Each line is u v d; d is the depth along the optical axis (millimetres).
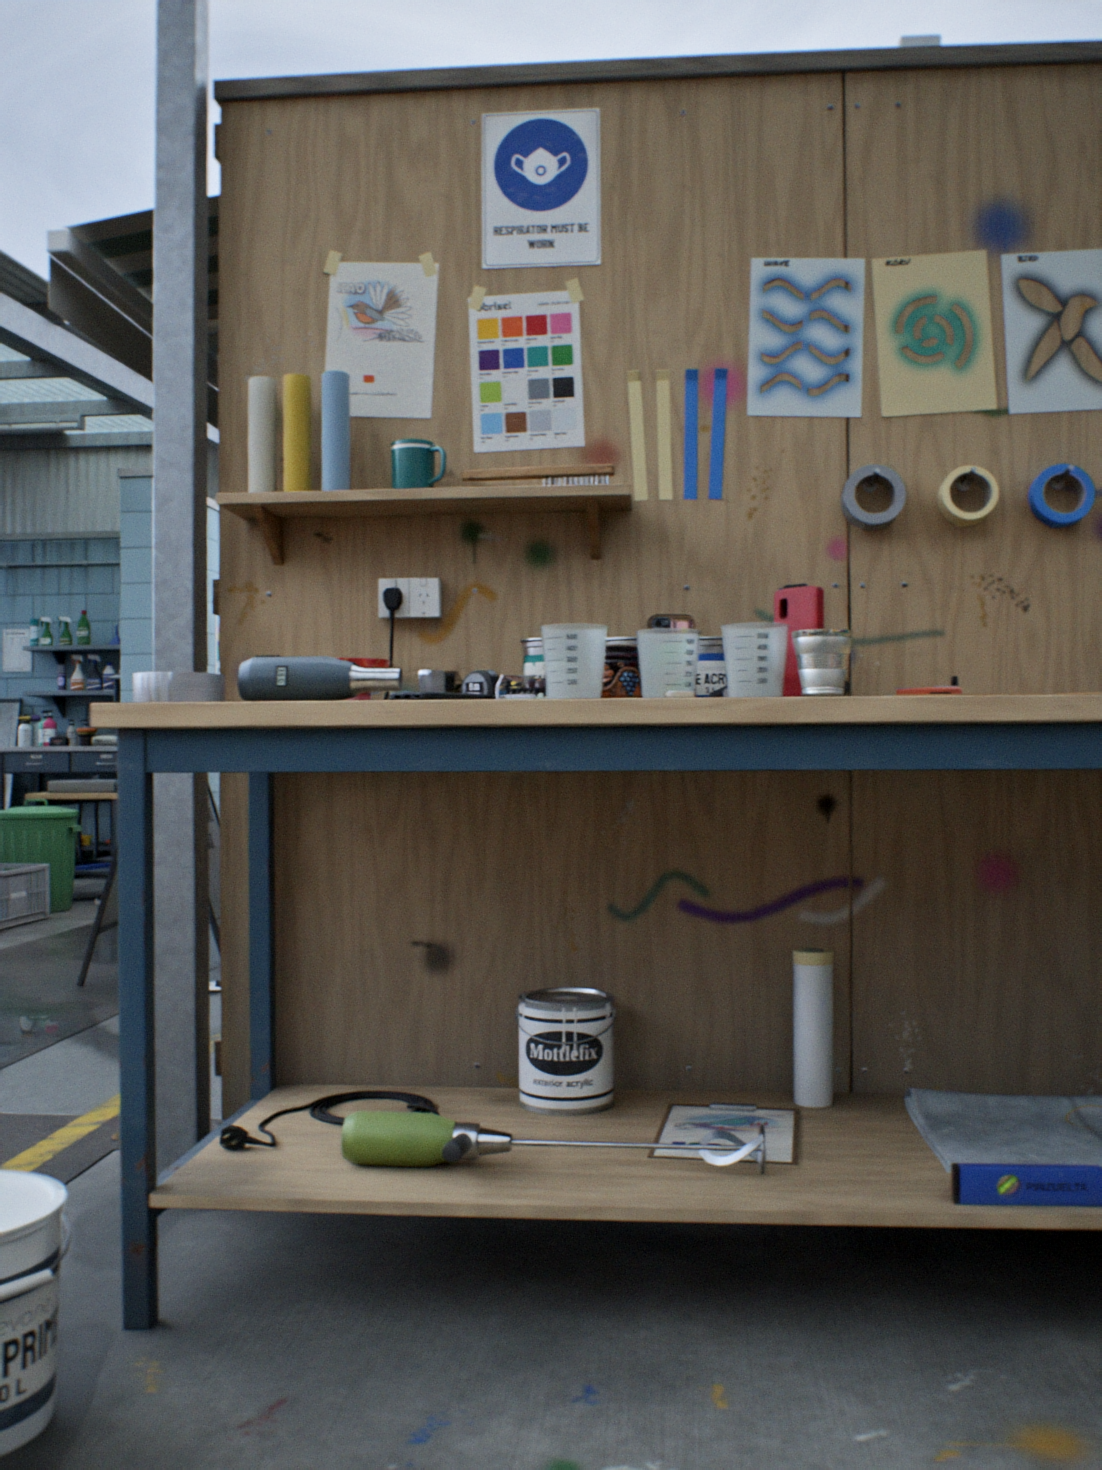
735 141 2498
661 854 2506
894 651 2470
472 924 2536
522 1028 2351
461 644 2539
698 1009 2499
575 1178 1961
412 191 2550
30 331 6136
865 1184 1923
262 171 2576
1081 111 2443
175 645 2505
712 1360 1802
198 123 2525
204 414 2562
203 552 2556
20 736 9159
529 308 2529
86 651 9527
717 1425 1624
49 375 7455
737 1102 2387
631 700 1822
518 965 2528
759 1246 2224
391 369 2551
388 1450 1568
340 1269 2132
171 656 2506
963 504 2460
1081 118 2443
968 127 2461
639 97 2513
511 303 2532
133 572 7487
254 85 2562
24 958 5455
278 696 1971
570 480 2407
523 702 1835
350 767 1881
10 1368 1551
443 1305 1990
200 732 1900
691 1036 2500
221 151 2583
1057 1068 2443
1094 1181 1815
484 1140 2001
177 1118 2502
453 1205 1856
